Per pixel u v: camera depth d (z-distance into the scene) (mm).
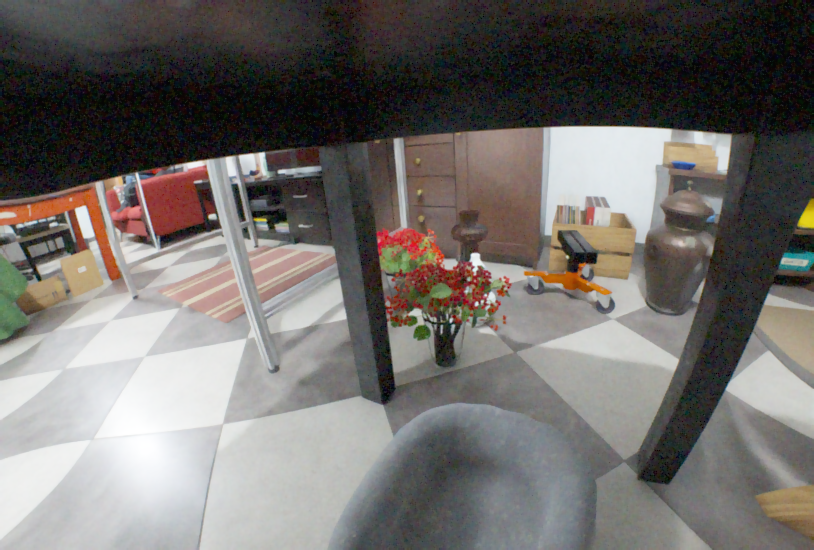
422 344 1006
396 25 226
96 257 2739
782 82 228
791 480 414
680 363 431
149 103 288
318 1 168
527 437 516
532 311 1128
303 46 249
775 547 349
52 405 736
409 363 922
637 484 474
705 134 1148
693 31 191
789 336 732
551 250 1412
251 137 419
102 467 555
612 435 596
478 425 559
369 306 668
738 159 289
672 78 304
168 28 152
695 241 837
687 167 1078
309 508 521
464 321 774
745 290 307
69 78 171
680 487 439
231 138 392
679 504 412
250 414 760
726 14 164
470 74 427
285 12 176
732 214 307
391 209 1733
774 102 235
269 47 236
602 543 392
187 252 2418
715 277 348
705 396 375
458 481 527
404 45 280
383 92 511
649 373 746
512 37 264
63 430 648
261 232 2449
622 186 1452
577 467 439
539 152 1255
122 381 877
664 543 364
